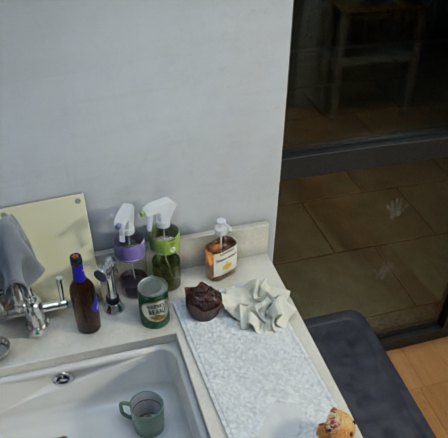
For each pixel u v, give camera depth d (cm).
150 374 153.2
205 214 152.4
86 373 147.1
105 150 132.6
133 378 152.7
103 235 149.5
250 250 162.3
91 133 128.7
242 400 131.1
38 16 107.9
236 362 138.4
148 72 121.7
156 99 126.6
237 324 146.4
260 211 156.0
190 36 118.1
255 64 125.9
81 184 137.4
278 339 142.6
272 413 128.4
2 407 148.7
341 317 179.6
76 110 124.0
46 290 149.3
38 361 141.5
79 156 132.1
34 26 109.1
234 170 144.8
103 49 115.9
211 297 143.8
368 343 172.7
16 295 116.6
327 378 134.7
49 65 115.5
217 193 148.6
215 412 129.7
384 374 164.8
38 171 132.2
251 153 142.4
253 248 162.0
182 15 114.5
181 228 153.8
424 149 181.9
